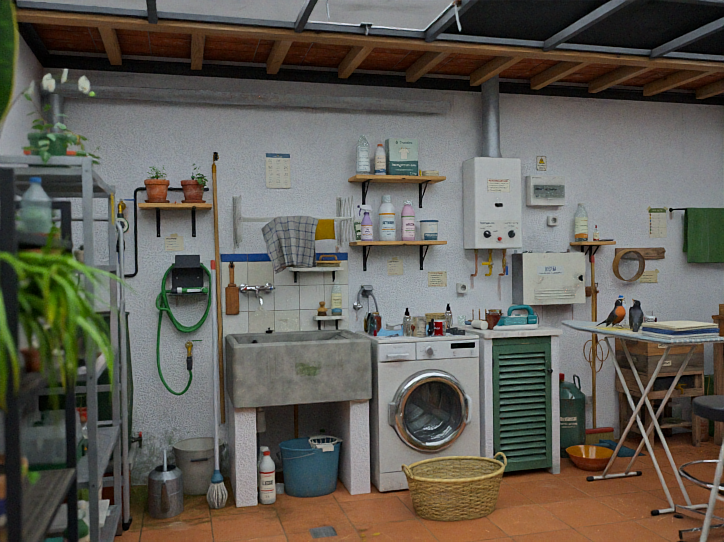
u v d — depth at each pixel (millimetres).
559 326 4583
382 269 4251
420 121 4308
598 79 4455
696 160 4863
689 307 4858
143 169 3869
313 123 4127
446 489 3230
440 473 3579
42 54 3672
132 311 3861
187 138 3932
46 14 2993
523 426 3911
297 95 3958
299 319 4105
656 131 4771
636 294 4741
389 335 3839
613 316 3747
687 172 4843
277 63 3796
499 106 4452
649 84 4618
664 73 4396
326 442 3845
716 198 4910
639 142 4734
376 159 4082
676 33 3514
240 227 3691
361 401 3660
